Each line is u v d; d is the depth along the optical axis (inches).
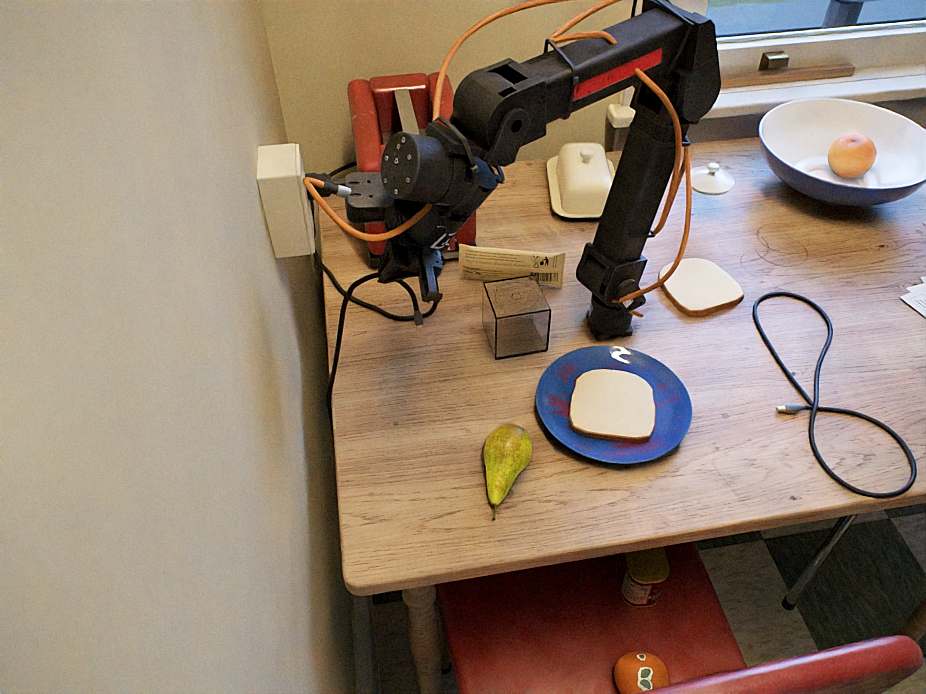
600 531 34.76
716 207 52.07
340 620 46.58
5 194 9.72
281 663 24.80
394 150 28.83
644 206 37.13
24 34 10.97
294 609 29.02
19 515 9.01
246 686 19.45
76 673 9.95
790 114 54.72
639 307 45.15
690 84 32.55
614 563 46.23
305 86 51.60
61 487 10.23
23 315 9.78
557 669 41.83
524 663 42.07
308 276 56.71
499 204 52.46
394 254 32.65
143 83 17.14
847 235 49.83
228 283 24.26
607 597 44.72
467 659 42.24
